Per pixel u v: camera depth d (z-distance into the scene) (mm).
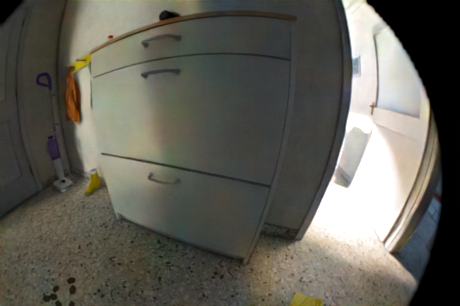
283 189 744
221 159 507
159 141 568
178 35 360
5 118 652
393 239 486
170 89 462
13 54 431
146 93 498
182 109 480
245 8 407
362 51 752
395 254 447
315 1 236
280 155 427
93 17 618
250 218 563
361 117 1184
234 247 662
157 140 569
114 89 537
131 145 629
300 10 309
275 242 824
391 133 601
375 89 701
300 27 363
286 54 289
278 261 706
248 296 556
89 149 1227
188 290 594
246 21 279
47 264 565
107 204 1101
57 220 881
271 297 535
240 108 413
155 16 548
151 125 550
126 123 589
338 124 486
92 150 1213
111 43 443
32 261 540
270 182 474
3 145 704
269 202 507
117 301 508
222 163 512
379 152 803
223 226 630
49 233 761
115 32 655
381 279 371
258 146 442
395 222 504
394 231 499
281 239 840
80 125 1148
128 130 601
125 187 768
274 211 817
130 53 441
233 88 394
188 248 807
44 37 633
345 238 757
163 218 754
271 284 594
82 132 1175
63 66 934
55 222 860
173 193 654
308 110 537
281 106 365
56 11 530
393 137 579
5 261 436
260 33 285
